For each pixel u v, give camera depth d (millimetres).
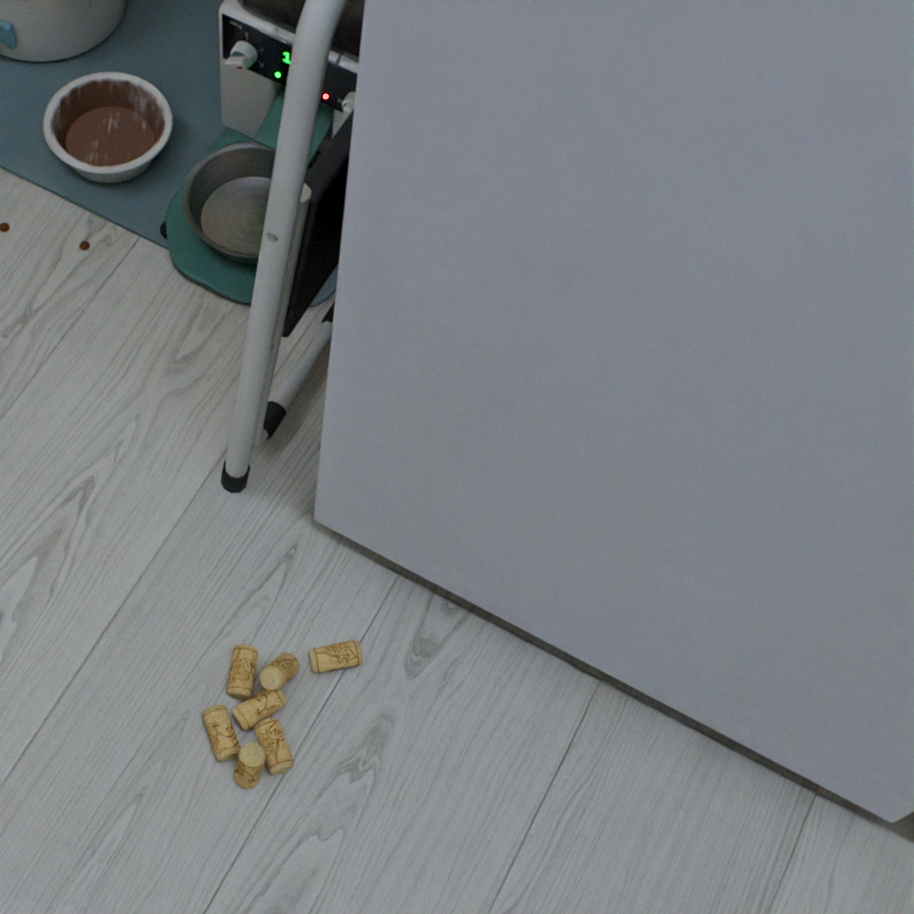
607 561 1013
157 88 1475
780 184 642
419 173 768
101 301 1357
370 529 1178
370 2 682
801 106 600
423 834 1138
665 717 1189
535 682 1199
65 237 1389
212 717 1153
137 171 1406
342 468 1112
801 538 863
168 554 1240
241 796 1146
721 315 735
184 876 1116
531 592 1118
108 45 1499
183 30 1512
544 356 847
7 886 1108
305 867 1123
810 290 686
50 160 1428
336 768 1159
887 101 576
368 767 1161
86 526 1250
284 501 1267
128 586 1225
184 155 1436
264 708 1159
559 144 694
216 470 1279
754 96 609
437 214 789
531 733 1178
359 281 884
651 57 620
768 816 1154
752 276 699
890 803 1094
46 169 1422
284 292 1000
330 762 1162
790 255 674
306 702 1184
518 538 1055
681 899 1121
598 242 738
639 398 832
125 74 1432
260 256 929
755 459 821
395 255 841
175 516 1257
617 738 1179
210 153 1376
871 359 704
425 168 761
